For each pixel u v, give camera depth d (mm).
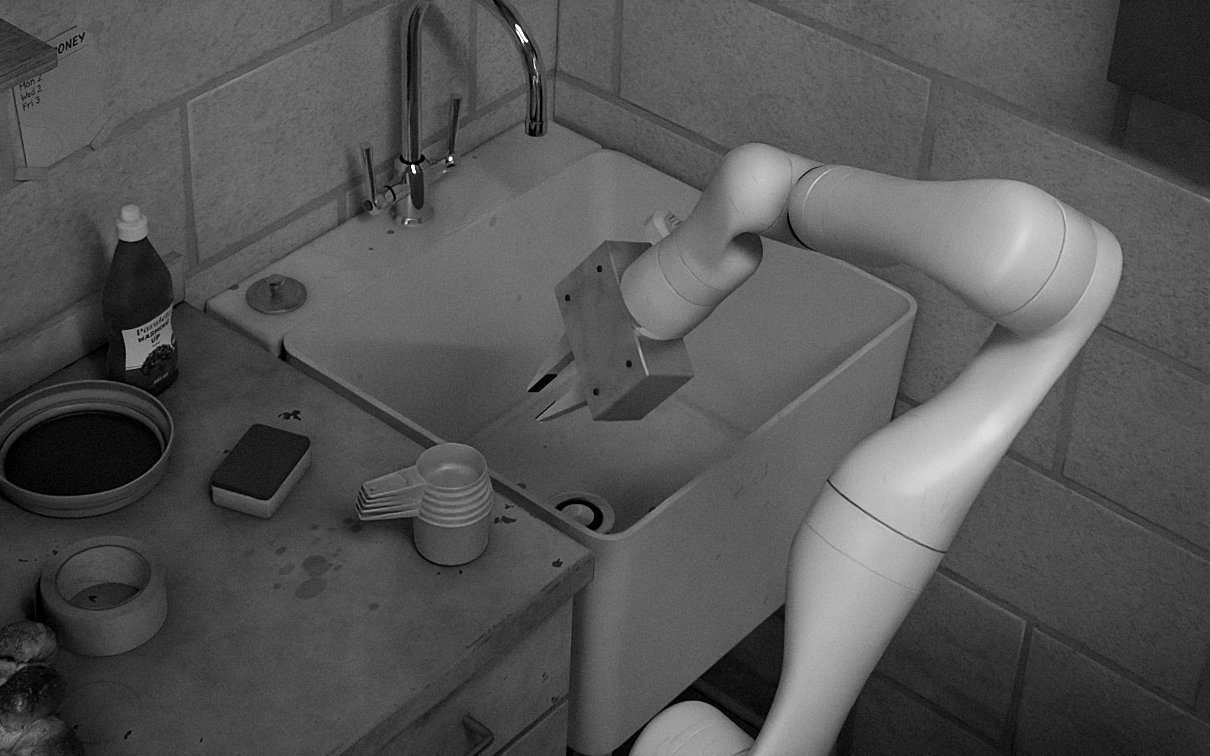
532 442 2893
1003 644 2842
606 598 2347
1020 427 1537
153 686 2052
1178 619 2641
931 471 1520
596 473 2847
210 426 2358
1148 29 2180
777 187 1784
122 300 2310
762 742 1519
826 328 2764
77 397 2364
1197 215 2413
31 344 2377
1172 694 2691
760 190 1780
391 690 2059
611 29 2886
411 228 2743
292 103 2608
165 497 2264
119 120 2399
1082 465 2648
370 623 2129
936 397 1569
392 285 2672
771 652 3144
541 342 2944
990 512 2772
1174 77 2182
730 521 2480
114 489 2220
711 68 2796
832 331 2760
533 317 2913
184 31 2431
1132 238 2479
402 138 2706
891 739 3049
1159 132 2404
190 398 2395
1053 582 2748
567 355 2022
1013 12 2470
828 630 1518
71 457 2300
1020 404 1533
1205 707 2667
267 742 2001
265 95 2567
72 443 2319
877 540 1515
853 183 1693
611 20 2880
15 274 2371
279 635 2111
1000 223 1504
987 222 1513
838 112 2689
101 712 2023
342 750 2001
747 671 3194
